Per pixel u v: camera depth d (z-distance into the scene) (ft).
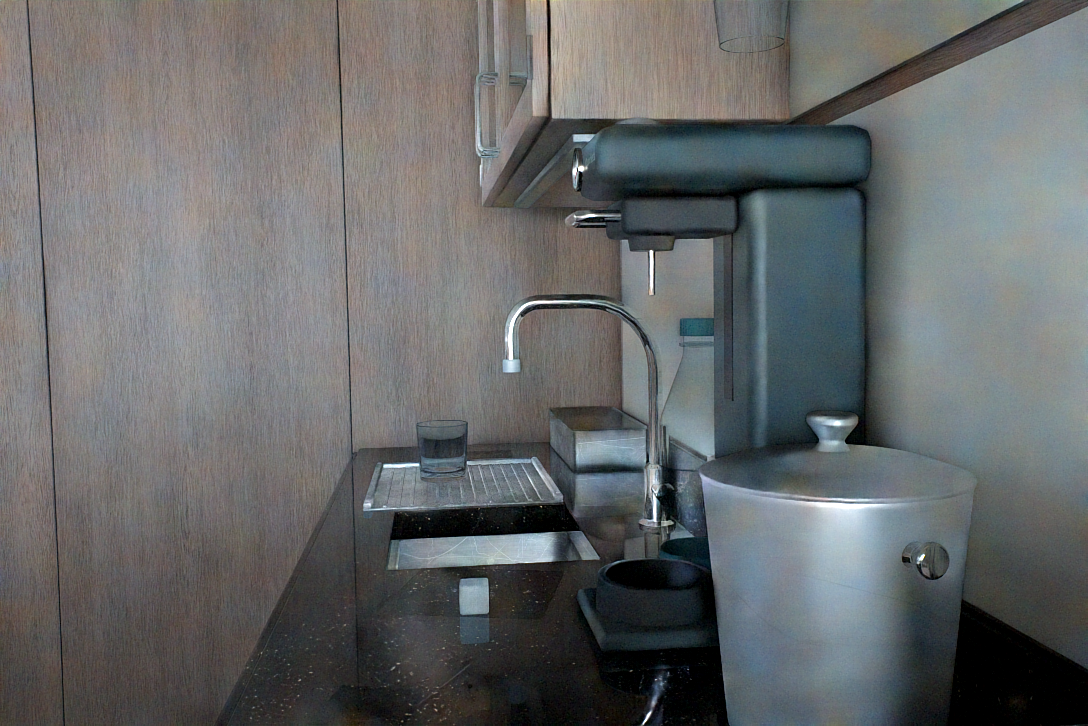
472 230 6.321
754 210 2.601
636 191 2.649
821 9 3.068
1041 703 2.005
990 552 2.232
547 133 3.535
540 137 3.619
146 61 6.012
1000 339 2.170
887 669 1.878
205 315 6.146
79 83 5.972
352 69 6.166
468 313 6.351
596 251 6.431
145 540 6.185
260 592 6.294
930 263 2.460
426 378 6.342
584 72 3.251
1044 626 2.046
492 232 6.338
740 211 2.674
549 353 6.433
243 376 6.197
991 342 2.205
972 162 2.265
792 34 3.310
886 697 1.888
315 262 6.209
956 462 2.363
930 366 2.472
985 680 2.203
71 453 6.097
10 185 5.959
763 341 2.617
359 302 6.259
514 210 6.347
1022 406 2.097
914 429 2.561
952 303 2.362
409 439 6.353
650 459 4.019
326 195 6.193
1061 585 1.987
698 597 2.688
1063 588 1.981
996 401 2.191
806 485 1.884
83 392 6.084
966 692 2.282
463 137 6.277
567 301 3.915
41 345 6.037
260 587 6.292
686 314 4.790
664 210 2.624
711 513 2.065
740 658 2.024
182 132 6.062
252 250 6.157
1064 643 1.984
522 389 6.426
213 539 6.237
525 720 2.197
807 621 1.890
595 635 2.667
